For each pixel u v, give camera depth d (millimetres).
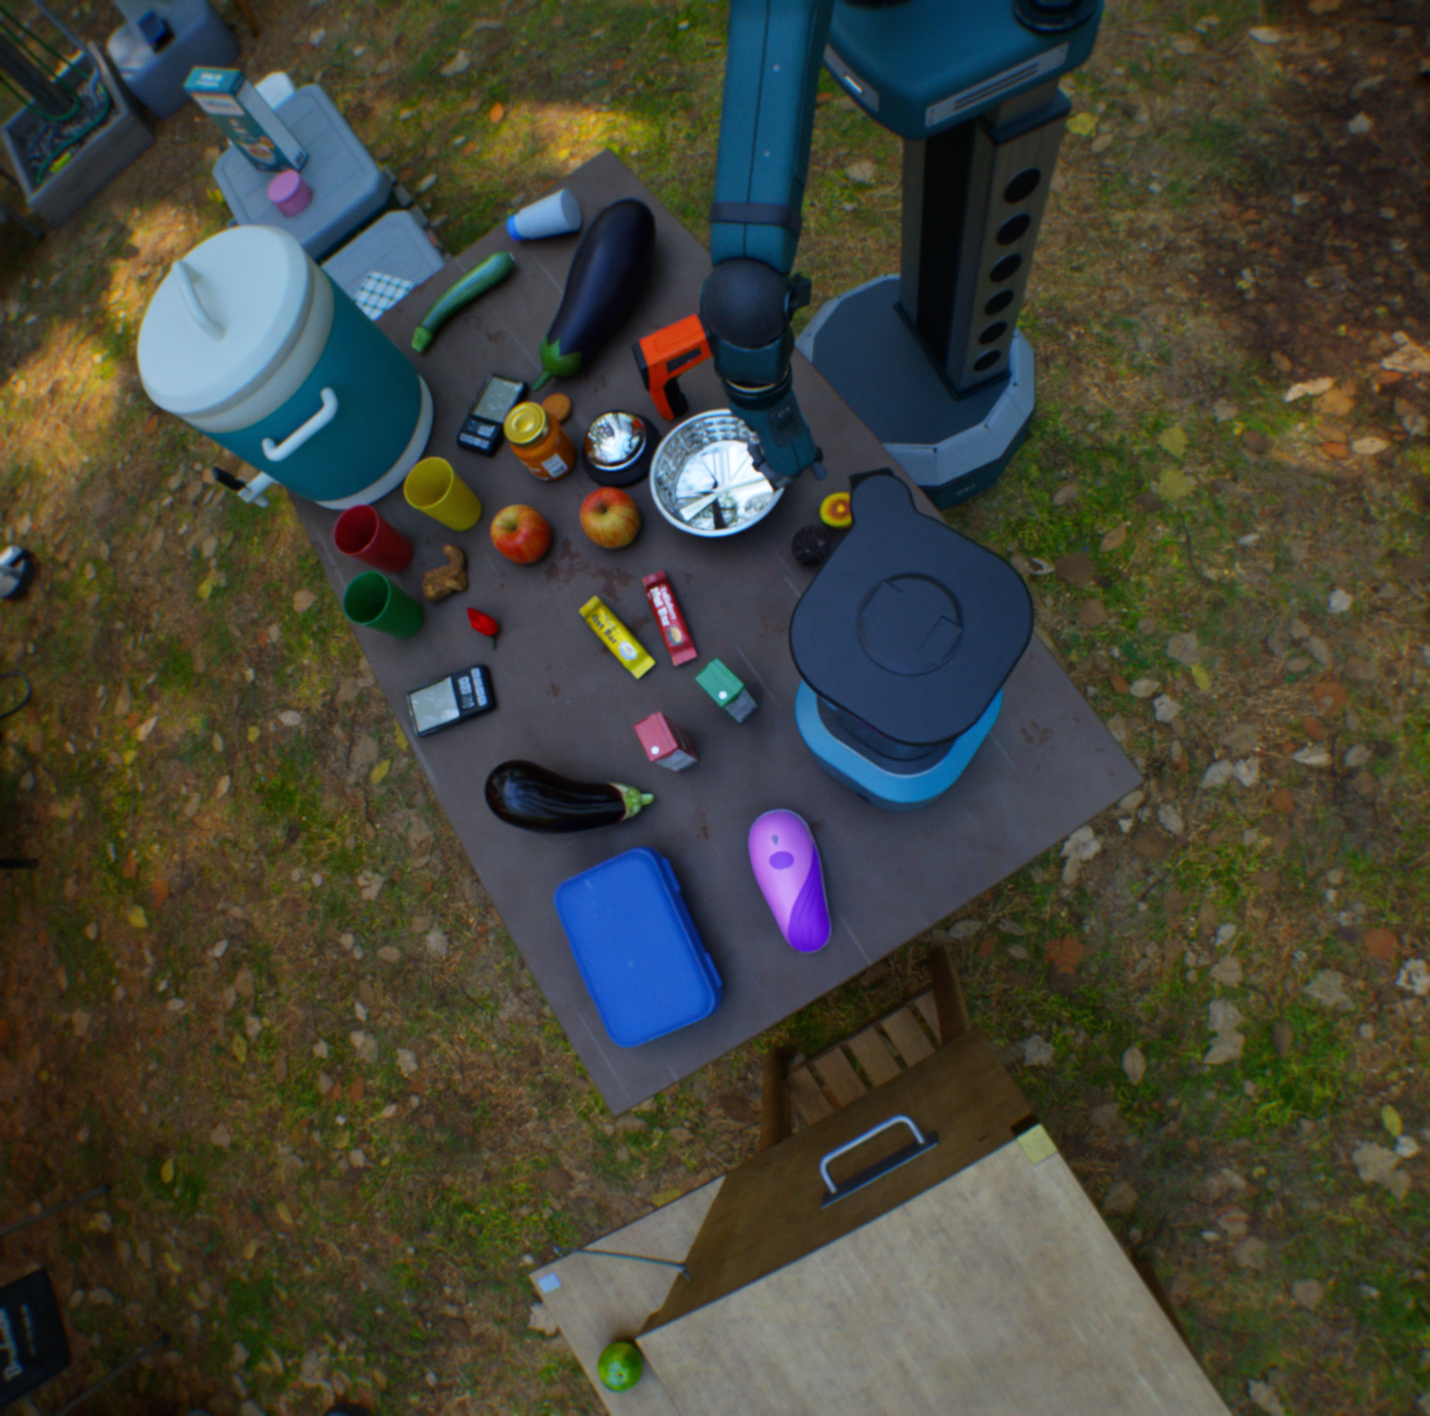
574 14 2363
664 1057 924
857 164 2009
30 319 2805
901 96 784
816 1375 604
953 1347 583
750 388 687
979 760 893
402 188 2245
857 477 563
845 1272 614
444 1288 1792
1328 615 1568
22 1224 1813
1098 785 857
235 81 1631
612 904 891
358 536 1079
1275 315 1684
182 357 845
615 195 1141
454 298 1142
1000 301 1310
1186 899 1556
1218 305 1719
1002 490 1782
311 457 993
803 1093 1464
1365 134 1696
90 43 2820
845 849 913
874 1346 597
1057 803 865
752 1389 613
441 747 1056
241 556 2289
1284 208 1717
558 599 1048
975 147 1010
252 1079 2006
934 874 886
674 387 982
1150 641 1655
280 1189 1937
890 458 973
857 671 518
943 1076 877
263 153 1835
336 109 1894
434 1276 1804
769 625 976
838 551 534
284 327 829
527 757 1024
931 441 1579
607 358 1092
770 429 731
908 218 1352
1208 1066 1493
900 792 746
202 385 832
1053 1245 580
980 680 499
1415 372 1590
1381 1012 1425
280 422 912
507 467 1101
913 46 777
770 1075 1513
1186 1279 1433
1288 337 1672
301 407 912
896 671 511
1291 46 1775
